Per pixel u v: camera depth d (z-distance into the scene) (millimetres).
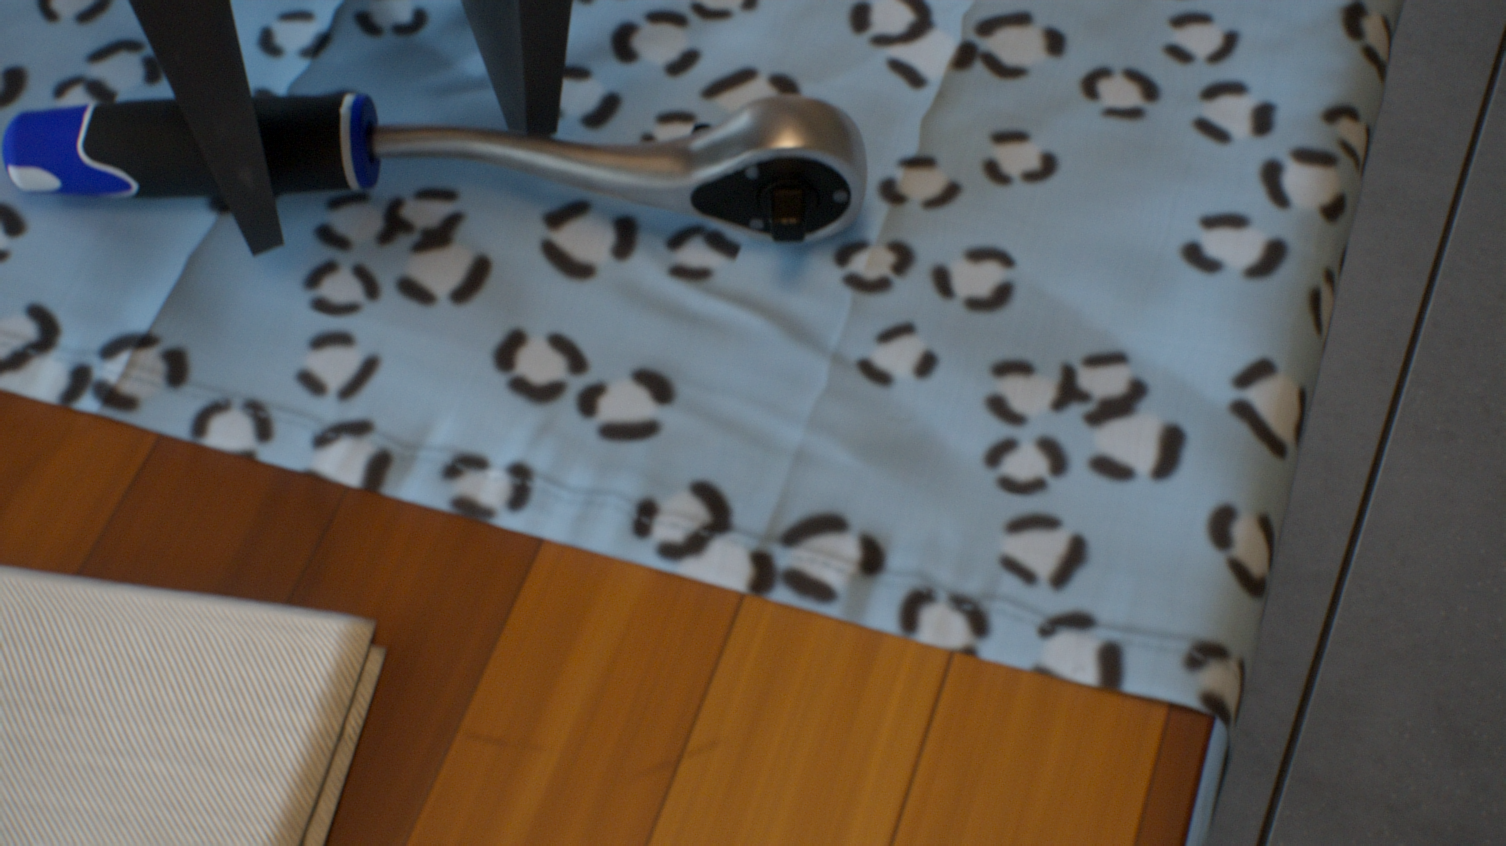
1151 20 477
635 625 392
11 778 370
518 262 439
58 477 411
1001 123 460
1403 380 1359
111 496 408
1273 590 1270
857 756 376
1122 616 389
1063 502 405
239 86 389
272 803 366
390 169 453
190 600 391
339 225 444
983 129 459
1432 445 1328
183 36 374
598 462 411
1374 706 1226
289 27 477
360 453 413
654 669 386
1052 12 478
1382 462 1322
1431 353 1368
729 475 409
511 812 371
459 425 416
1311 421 1339
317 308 432
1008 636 389
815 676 385
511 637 390
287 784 368
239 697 378
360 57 471
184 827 363
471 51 472
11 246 442
